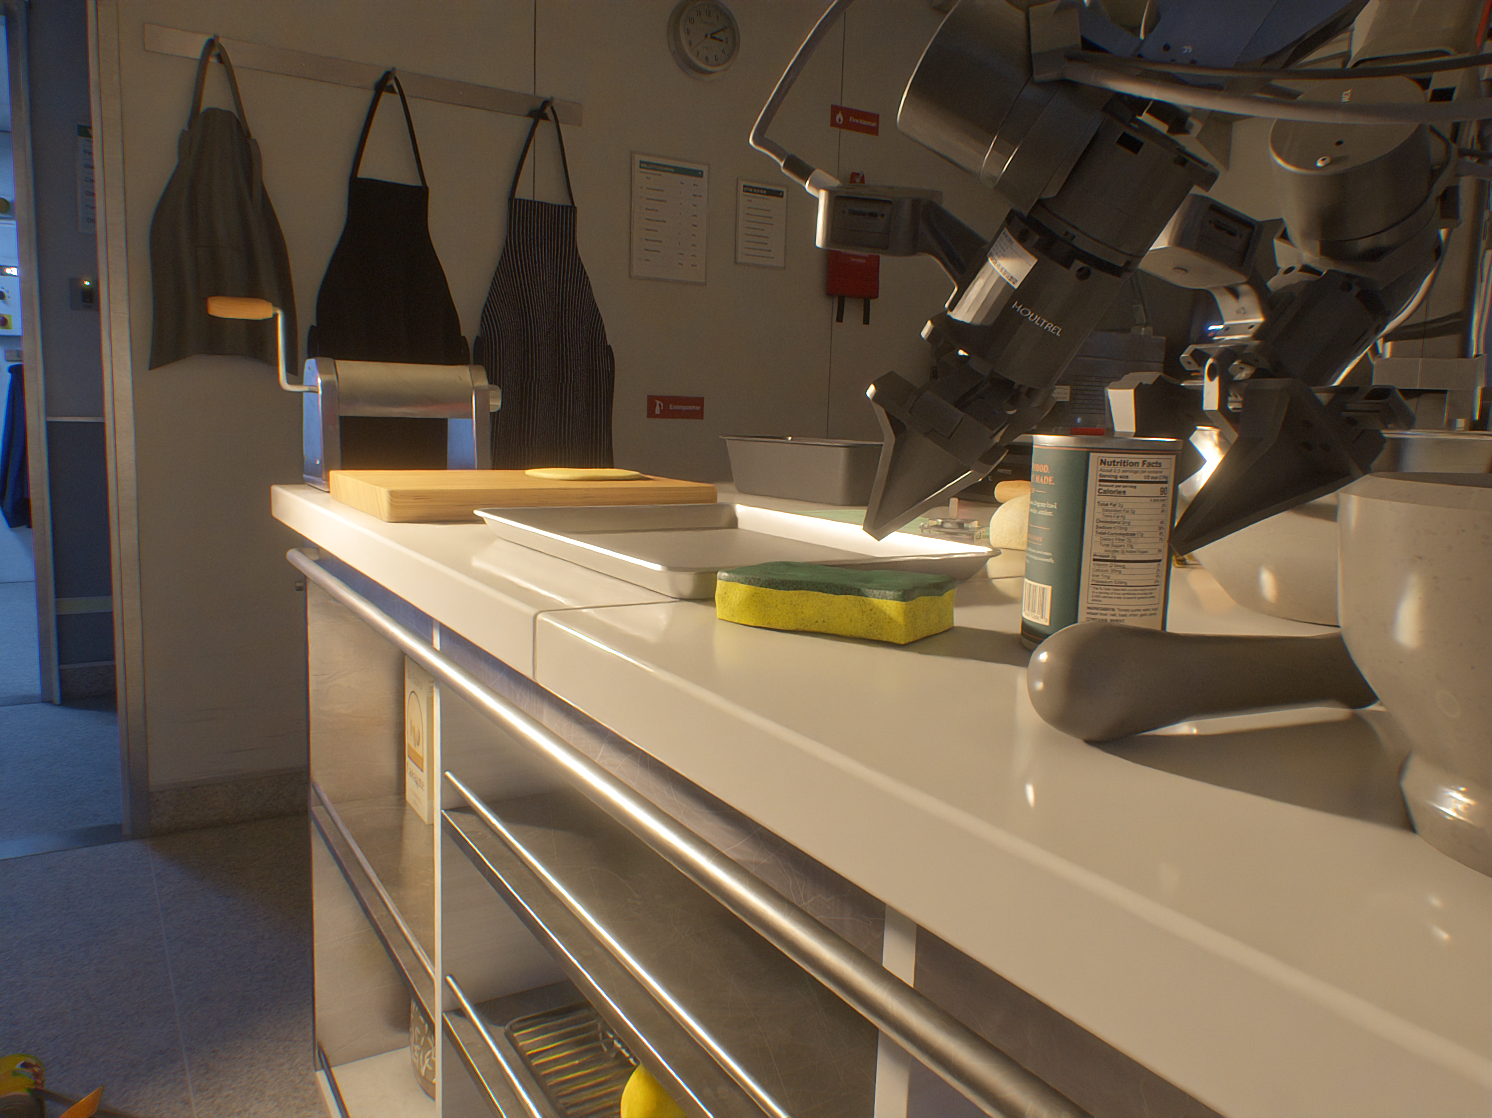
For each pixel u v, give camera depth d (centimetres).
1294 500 48.8
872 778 33.6
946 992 35.5
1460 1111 19.4
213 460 234.3
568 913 69.0
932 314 331.6
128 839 234.5
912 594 51.9
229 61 223.9
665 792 52.2
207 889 212.6
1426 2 60.4
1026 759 35.3
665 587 62.6
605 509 95.6
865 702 41.7
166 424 228.8
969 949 30.1
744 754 39.9
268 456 239.8
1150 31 42.7
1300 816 31.0
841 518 111.2
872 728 38.3
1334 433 46.7
